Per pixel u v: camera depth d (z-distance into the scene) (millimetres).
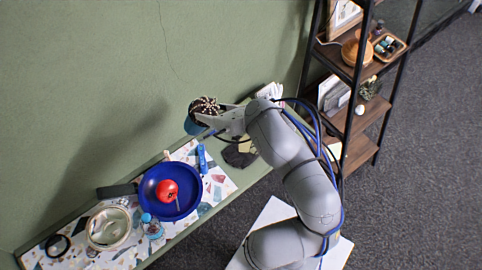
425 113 2338
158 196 1217
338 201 660
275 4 1213
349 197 2063
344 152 1705
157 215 1221
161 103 1176
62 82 876
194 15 1009
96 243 1188
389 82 2464
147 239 1207
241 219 2005
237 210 2031
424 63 2543
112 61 931
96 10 806
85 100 961
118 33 885
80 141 1053
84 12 791
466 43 2632
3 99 806
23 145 928
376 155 2063
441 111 2344
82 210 1261
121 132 1144
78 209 1263
